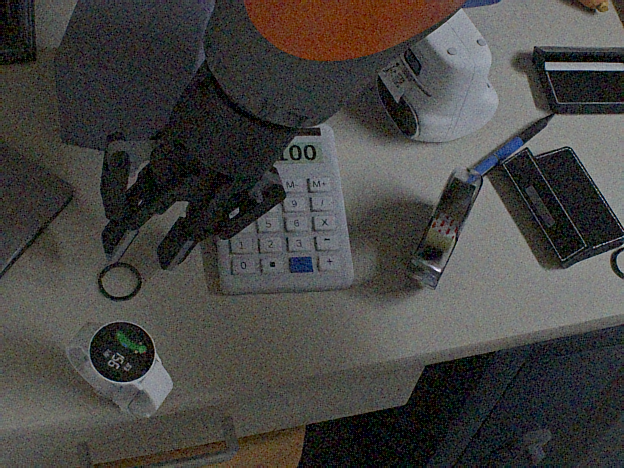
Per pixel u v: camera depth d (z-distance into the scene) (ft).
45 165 2.760
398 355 2.591
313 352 2.568
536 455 4.012
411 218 2.807
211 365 2.518
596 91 3.067
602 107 3.047
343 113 2.967
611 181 2.955
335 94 2.055
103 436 2.815
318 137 2.833
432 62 2.683
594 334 3.303
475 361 3.391
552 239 2.763
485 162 2.895
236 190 2.403
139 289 2.593
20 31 2.904
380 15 1.864
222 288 2.608
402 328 2.631
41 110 2.852
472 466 4.208
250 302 2.620
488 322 2.668
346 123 2.949
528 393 3.614
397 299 2.673
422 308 2.668
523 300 2.714
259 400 2.868
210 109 2.148
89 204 2.713
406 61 2.790
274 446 3.397
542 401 3.733
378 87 2.966
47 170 2.699
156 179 2.314
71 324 2.530
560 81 3.070
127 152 2.240
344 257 2.668
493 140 2.980
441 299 2.688
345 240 2.692
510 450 4.081
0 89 2.874
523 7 3.280
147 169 2.383
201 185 2.356
